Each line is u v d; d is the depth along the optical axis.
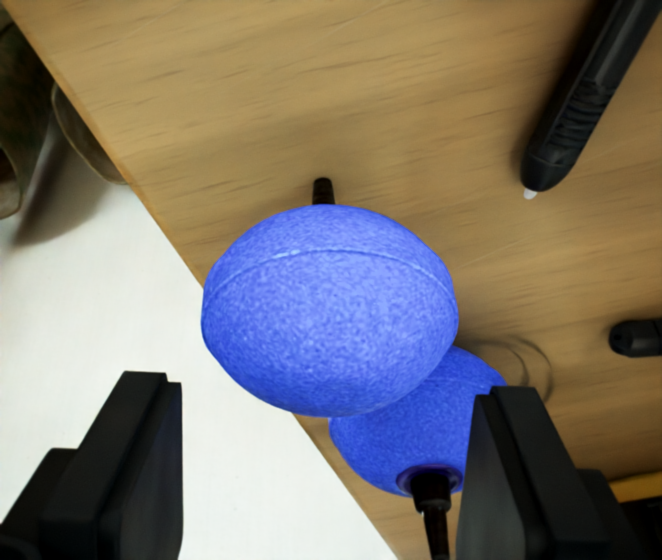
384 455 0.241
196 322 0.729
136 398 0.111
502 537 0.098
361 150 0.223
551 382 0.293
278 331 0.170
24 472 0.657
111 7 0.193
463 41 0.201
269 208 0.236
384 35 0.200
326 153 0.223
